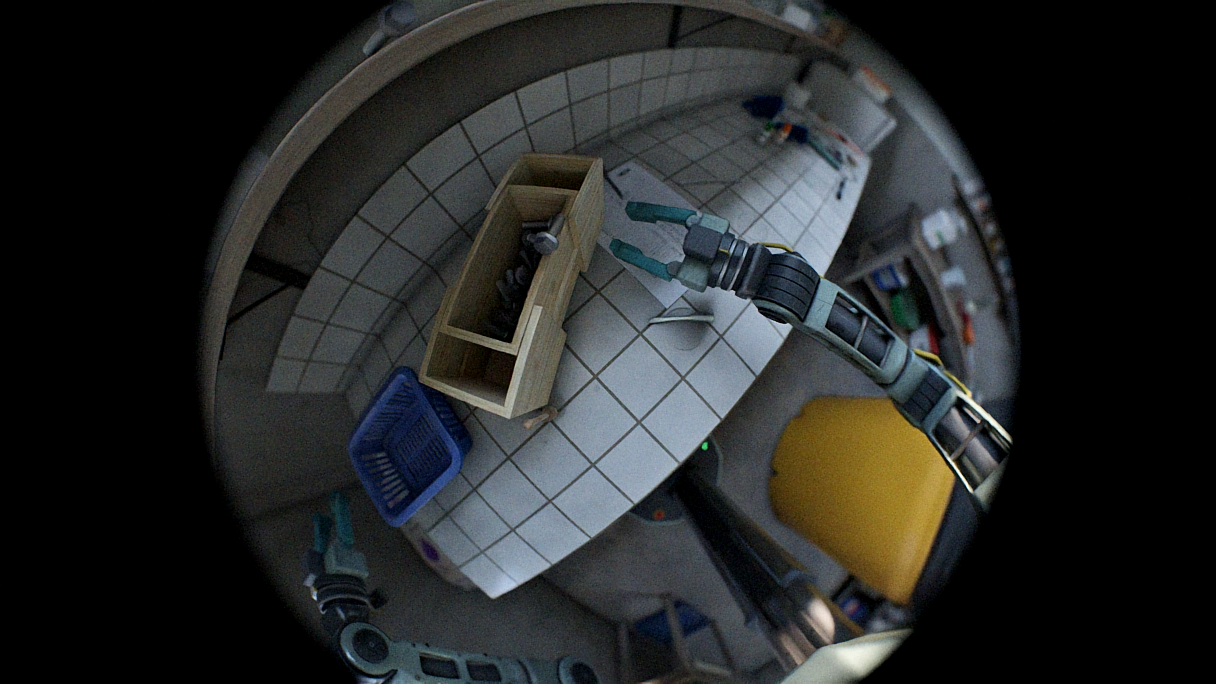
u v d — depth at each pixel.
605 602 0.995
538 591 0.900
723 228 0.216
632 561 1.045
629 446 0.334
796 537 1.028
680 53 0.255
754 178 0.408
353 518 0.465
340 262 0.201
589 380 0.348
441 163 0.231
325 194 0.126
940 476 0.215
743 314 0.361
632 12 0.142
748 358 0.351
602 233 0.381
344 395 0.357
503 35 0.117
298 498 0.283
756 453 1.127
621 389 0.346
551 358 0.303
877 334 0.173
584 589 1.013
